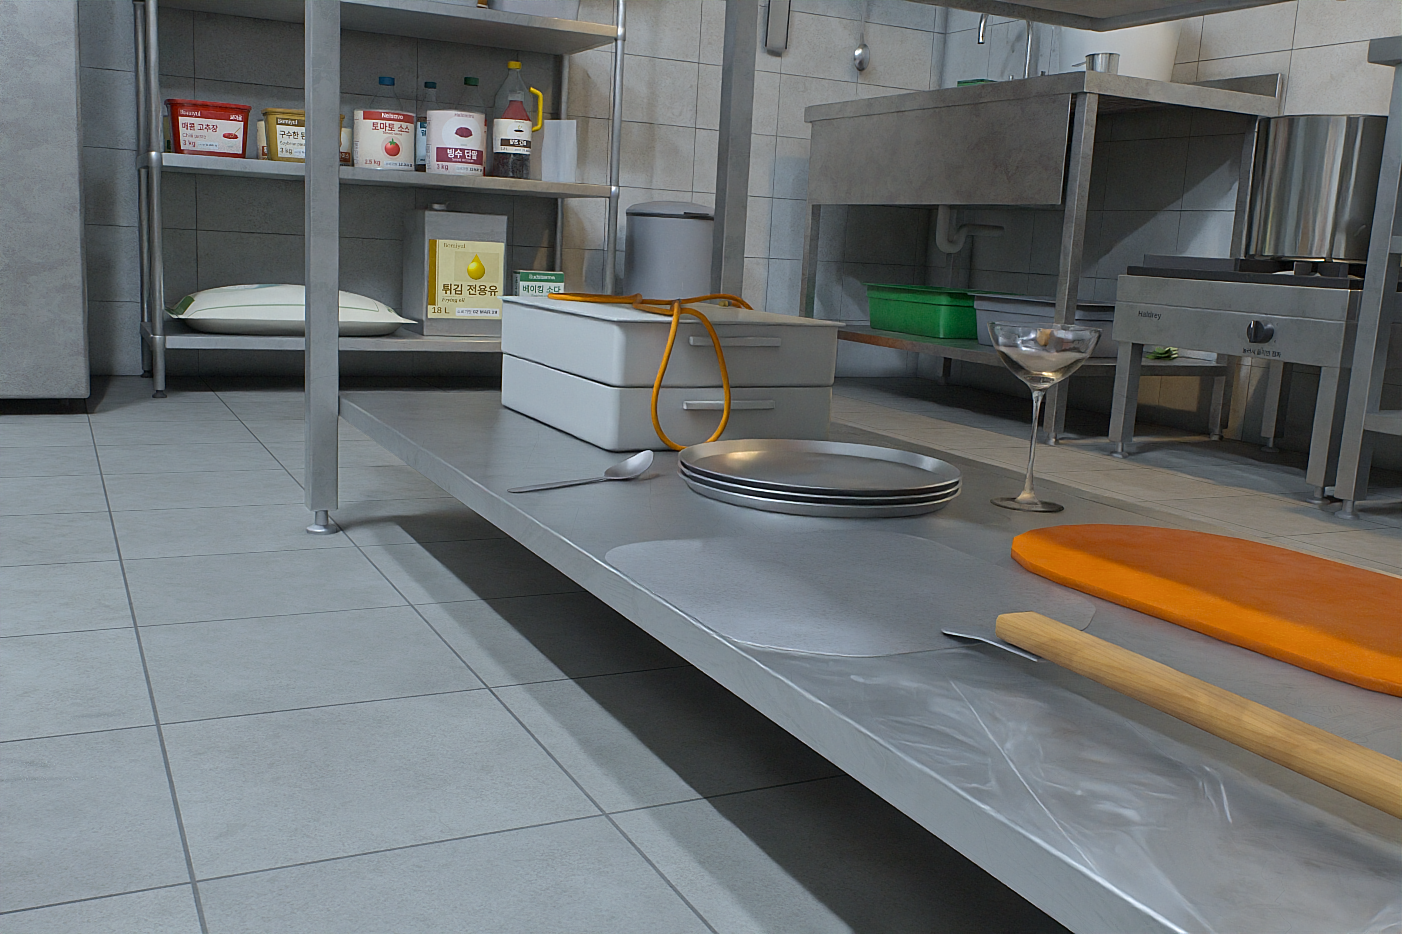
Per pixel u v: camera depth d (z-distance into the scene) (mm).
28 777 1012
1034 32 3990
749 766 1110
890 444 1657
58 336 2720
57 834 923
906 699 712
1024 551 1048
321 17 1720
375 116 3308
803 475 1293
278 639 1376
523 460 1390
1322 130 2647
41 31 2606
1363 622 889
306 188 1775
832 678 740
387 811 987
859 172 3808
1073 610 907
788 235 4344
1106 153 3823
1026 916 882
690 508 1189
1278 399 3210
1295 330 2547
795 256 4371
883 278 4548
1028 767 626
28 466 2214
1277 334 2585
